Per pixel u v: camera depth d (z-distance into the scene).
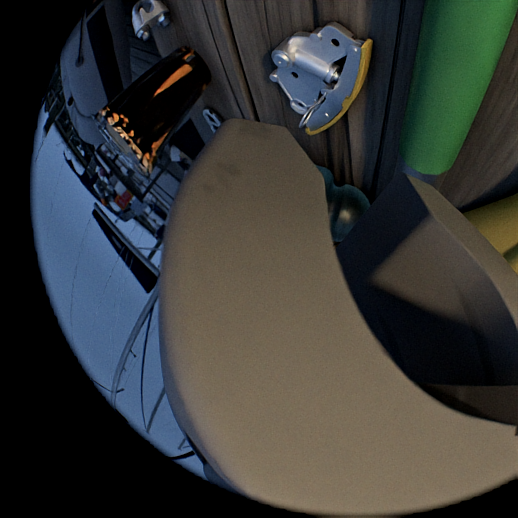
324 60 0.182
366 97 0.202
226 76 0.267
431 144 0.154
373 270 0.094
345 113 0.227
